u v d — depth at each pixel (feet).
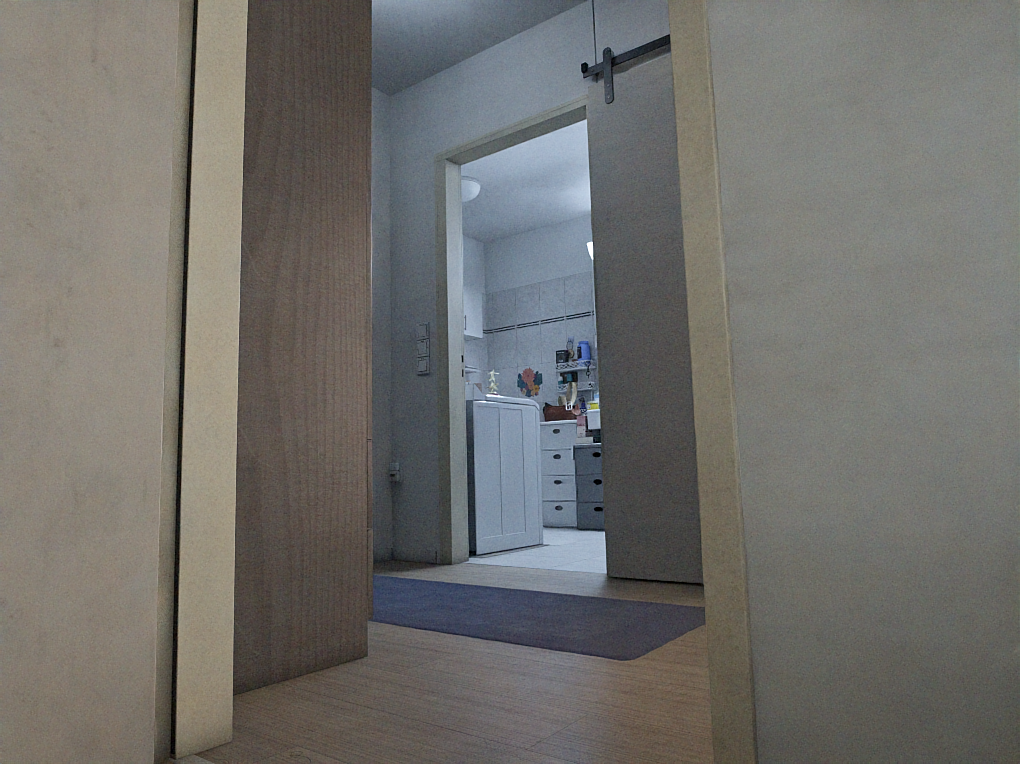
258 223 5.017
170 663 3.555
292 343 5.155
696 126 1.905
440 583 8.860
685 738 3.615
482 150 11.271
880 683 1.555
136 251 3.454
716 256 1.840
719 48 1.914
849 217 1.677
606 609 6.920
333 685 4.702
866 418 1.619
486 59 11.205
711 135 1.876
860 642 1.586
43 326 3.075
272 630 4.791
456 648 5.618
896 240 1.610
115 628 3.204
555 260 19.244
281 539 4.920
